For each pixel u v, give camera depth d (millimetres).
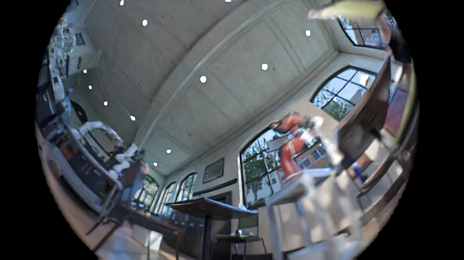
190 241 895
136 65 2399
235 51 2324
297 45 2126
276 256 238
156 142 3779
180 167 4466
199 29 2068
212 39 2019
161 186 4499
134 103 2990
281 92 2755
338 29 1369
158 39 2115
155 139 3703
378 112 240
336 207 539
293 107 2348
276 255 244
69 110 780
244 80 2651
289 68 2436
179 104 2993
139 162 536
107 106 3058
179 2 1664
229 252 803
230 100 2911
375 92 199
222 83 2682
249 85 2706
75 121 1871
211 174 2794
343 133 307
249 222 1031
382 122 278
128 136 3772
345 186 620
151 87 2742
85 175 514
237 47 2277
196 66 2322
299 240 533
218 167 2823
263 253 617
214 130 3383
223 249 815
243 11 1691
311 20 1708
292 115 744
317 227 526
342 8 114
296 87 2636
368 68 937
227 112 3080
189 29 2056
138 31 1916
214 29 1910
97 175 713
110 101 2946
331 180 428
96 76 2373
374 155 459
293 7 1622
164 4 1636
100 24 1350
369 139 348
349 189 550
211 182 2550
